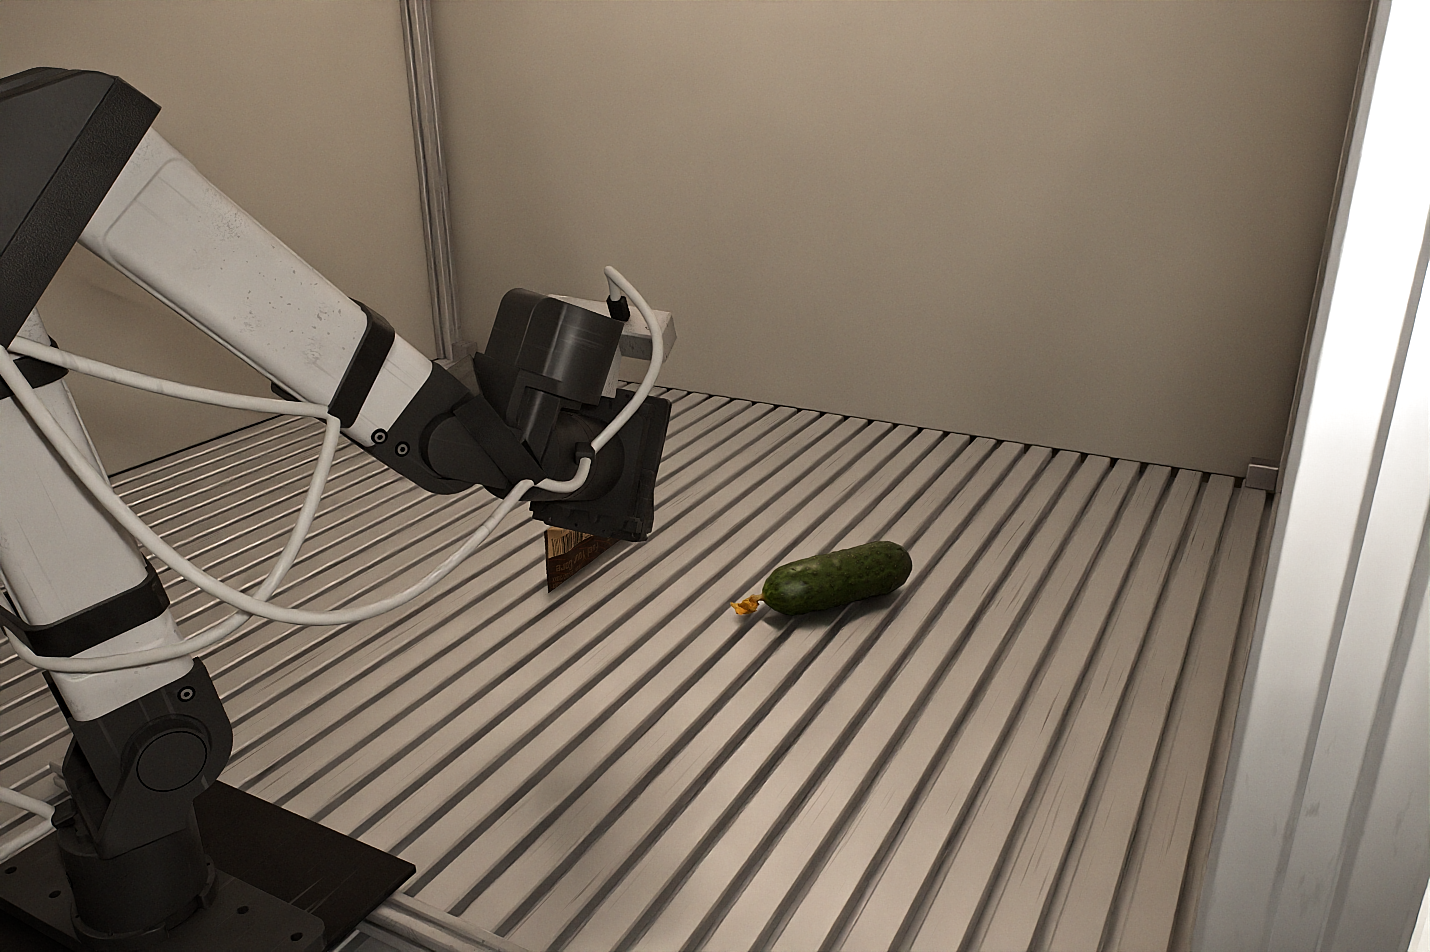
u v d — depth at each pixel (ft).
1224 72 3.656
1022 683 2.797
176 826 1.802
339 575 3.390
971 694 2.759
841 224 4.470
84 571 1.653
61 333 3.920
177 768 1.775
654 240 4.913
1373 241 0.473
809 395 4.802
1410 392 0.505
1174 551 3.503
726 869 2.185
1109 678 2.815
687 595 3.250
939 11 4.018
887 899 2.106
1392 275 0.474
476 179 5.269
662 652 2.952
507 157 5.141
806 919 2.060
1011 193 4.111
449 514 3.813
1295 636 0.544
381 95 5.024
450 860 2.257
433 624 3.109
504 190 5.213
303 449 4.433
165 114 4.122
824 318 4.645
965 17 3.982
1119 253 4.001
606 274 2.268
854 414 4.729
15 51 3.624
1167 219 3.887
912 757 2.516
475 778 2.471
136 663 1.645
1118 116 3.852
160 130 4.115
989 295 4.279
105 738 1.714
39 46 3.687
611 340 2.142
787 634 3.092
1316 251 3.702
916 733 2.602
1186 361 4.015
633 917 2.069
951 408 4.509
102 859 1.788
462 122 5.197
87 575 1.658
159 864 1.838
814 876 2.221
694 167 4.699
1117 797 2.379
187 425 4.434
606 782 2.442
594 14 4.682
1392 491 0.522
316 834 2.162
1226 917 0.613
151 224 1.569
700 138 4.640
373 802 2.386
